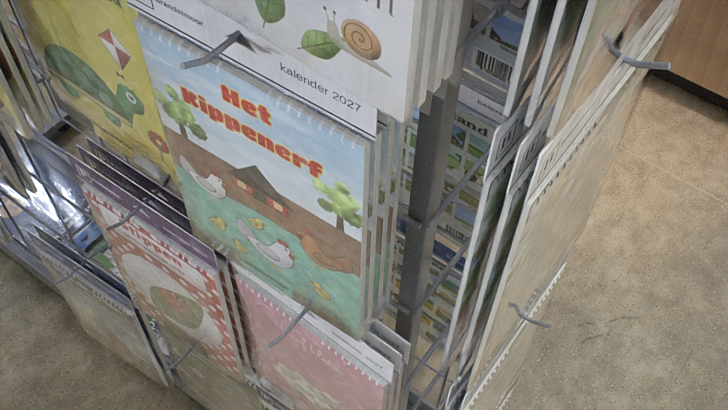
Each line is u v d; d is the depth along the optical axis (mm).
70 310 1986
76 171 904
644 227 2155
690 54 2261
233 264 850
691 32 2212
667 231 2149
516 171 476
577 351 1952
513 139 499
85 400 1861
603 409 1873
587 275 2070
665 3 531
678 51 2278
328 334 806
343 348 805
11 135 2284
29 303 1995
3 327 1958
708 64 2247
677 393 1898
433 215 678
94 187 905
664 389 1903
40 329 1957
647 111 2381
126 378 1892
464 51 532
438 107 561
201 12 523
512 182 482
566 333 1978
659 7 519
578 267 2082
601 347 1960
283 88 529
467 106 1059
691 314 2014
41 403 1855
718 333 1986
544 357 1942
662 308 2022
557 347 1957
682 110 2386
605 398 1888
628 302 2029
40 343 1936
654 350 1958
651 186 2230
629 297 2037
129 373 1899
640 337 1976
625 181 2238
